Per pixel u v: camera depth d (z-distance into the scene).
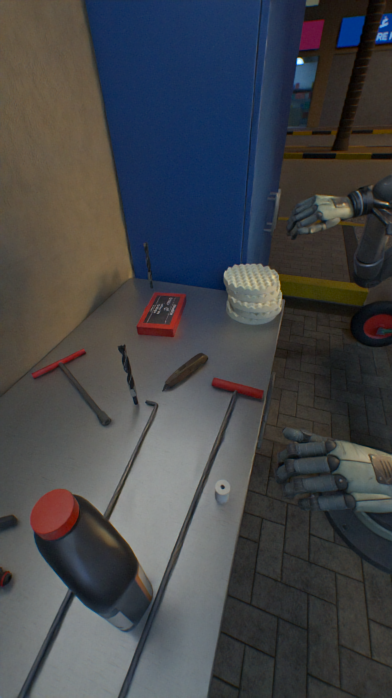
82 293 0.907
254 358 0.768
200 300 0.999
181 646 0.364
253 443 0.576
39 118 0.661
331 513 1.249
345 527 1.196
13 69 0.592
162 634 0.372
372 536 1.182
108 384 0.706
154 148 0.857
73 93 0.738
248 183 0.838
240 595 1.084
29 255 0.699
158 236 1.031
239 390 0.663
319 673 0.942
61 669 0.353
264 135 0.855
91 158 0.835
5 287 0.655
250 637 1.003
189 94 0.753
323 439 0.379
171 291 1.051
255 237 1.081
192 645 0.364
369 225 0.756
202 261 1.038
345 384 1.878
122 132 0.858
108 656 0.360
